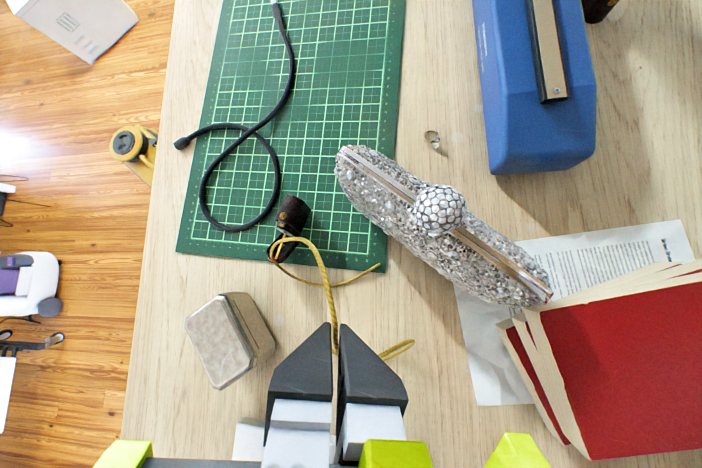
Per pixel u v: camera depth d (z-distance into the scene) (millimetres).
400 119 340
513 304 194
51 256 1466
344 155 217
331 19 381
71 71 1749
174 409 333
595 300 207
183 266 364
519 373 271
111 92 1652
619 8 312
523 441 102
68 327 1431
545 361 219
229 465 94
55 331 1442
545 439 259
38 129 1718
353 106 352
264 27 400
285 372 110
